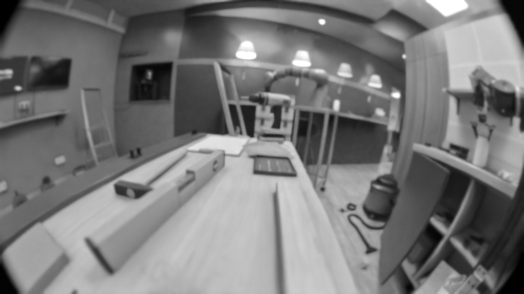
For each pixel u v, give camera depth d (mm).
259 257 171
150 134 2369
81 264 74
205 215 243
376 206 1288
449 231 346
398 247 564
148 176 300
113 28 1439
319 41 2427
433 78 825
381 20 1596
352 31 2006
